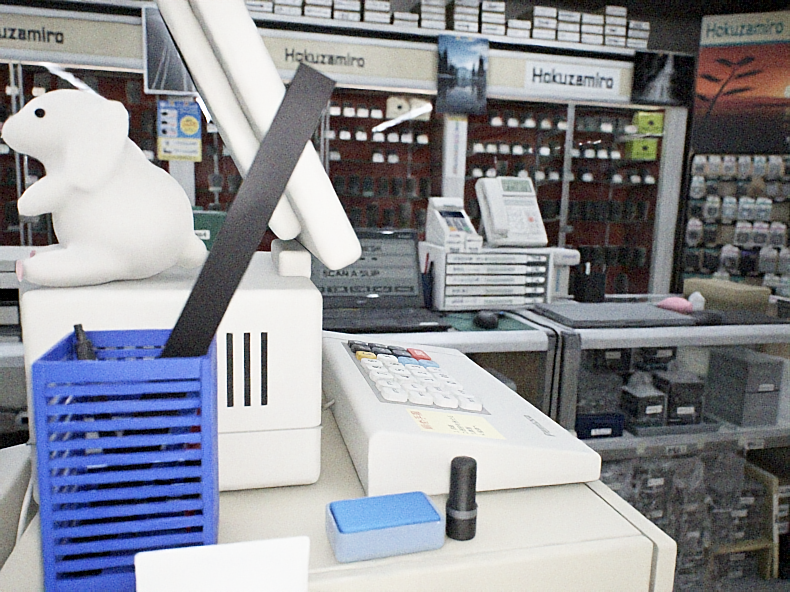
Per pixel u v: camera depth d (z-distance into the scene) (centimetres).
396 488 45.6
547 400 160.2
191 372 33.3
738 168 384.5
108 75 349.2
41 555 38.1
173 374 33.1
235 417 45.0
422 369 63.5
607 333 162.4
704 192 392.9
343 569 37.7
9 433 141.2
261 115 39.4
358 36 339.6
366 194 360.5
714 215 382.2
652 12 417.7
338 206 41.6
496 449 47.1
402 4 383.7
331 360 64.3
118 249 44.1
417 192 401.4
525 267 189.0
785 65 367.7
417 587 37.9
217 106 43.4
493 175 373.5
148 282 46.1
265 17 321.7
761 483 196.3
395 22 340.6
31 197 42.0
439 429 47.5
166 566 34.0
